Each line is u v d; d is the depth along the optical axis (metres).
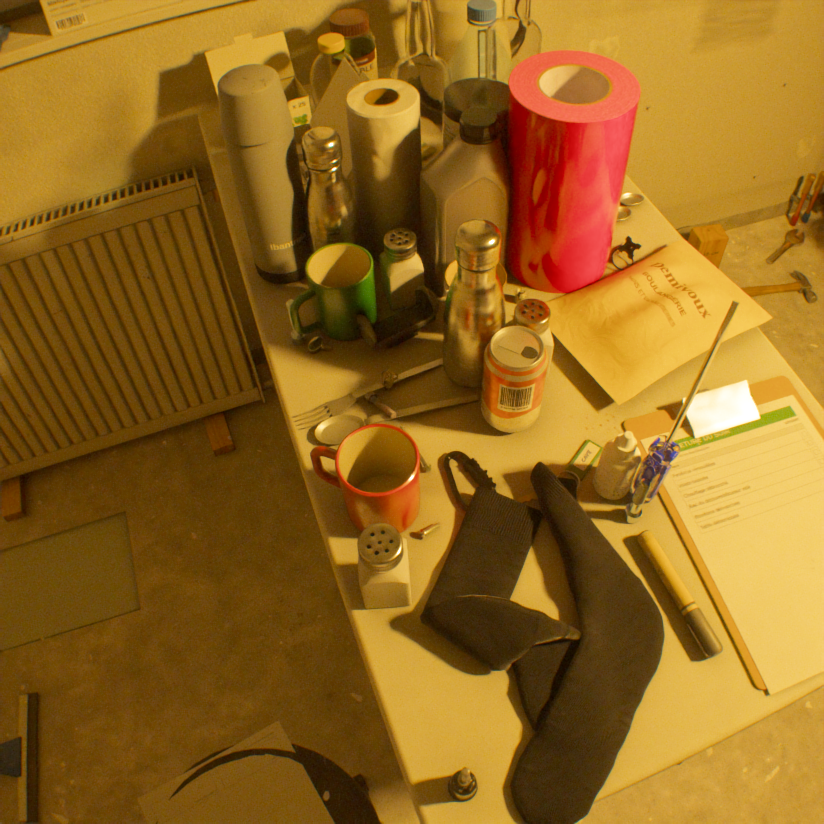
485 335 0.766
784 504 0.734
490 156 0.788
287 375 0.866
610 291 0.864
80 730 1.312
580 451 0.785
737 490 0.747
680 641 0.658
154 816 0.828
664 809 1.197
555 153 0.753
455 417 0.822
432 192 0.813
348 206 0.862
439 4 1.026
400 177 0.864
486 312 0.745
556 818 0.563
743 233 2.091
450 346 0.797
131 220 1.326
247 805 0.839
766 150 1.884
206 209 1.367
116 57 1.142
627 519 0.731
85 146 1.244
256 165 0.804
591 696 0.614
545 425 0.811
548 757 0.593
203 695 1.356
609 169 0.775
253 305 0.941
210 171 1.384
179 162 1.343
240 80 0.753
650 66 1.543
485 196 0.824
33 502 1.625
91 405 1.573
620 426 0.806
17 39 1.050
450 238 0.854
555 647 0.653
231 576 1.506
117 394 1.579
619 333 0.835
